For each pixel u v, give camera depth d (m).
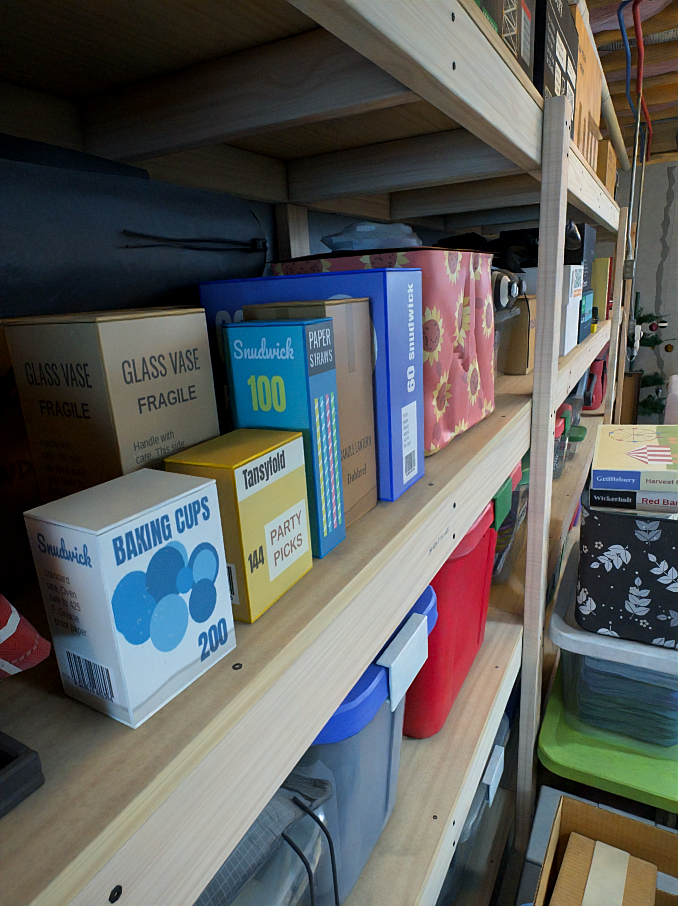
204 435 0.498
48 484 0.477
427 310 0.779
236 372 0.532
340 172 1.271
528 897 1.154
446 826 0.881
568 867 0.874
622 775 1.335
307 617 0.452
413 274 0.674
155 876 0.317
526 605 1.347
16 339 0.443
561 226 1.121
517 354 1.497
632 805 1.542
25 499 0.528
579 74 1.579
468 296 0.904
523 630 1.369
